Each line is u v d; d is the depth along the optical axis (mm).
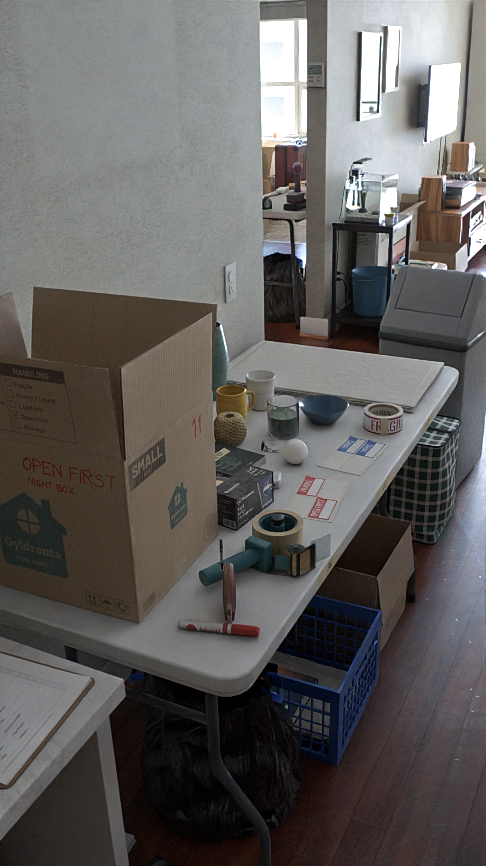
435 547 2971
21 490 1427
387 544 2588
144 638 1404
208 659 1351
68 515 1402
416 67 5952
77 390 1270
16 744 1133
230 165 2448
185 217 2267
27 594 1527
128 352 1623
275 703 2023
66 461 1355
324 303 5028
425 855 1834
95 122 1846
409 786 2012
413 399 2258
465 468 3383
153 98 2033
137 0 1905
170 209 2191
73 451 1340
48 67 1677
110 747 1313
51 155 1733
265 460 1978
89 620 1452
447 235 5939
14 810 1052
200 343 1473
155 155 2084
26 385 1309
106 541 1389
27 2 1591
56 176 1759
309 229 4881
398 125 5784
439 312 3109
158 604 1489
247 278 2678
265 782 1840
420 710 2245
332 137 4705
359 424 2165
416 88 6034
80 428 1307
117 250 2006
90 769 1314
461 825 1903
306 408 2202
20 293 1721
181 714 1680
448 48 6666
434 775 2040
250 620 1440
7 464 1416
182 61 2121
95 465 1332
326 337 5082
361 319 4992
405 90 5801
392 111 5613
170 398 1409
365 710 2252
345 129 4869
